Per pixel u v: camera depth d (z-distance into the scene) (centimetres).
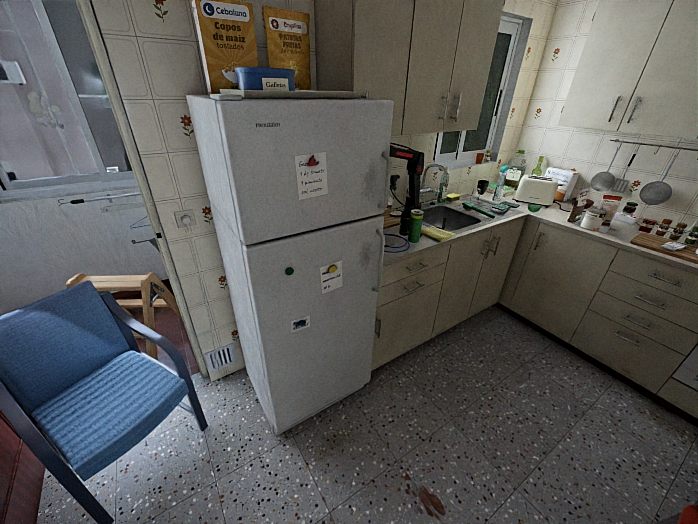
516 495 140.7
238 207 89.6
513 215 208.0
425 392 187.7
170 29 111.2
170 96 119.5
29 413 126.0
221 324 177.6
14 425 101.8
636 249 167.8
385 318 172.5
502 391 189.4
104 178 225.3
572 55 216.2
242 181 86.5
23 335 121.1
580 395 187.9
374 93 131.6
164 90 117.7
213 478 144.6
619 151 208.1
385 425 168.9
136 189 237.6
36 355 124.3
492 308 261.5
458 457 154.8
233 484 142.5
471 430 167.3
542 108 240.5
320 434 163.8
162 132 123.1
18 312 120.9
